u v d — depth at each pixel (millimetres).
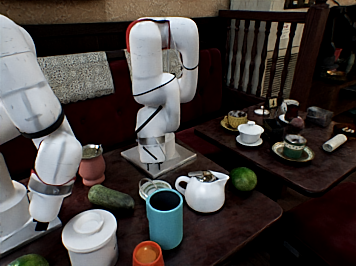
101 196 728
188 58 741
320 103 2104
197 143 1534
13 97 434
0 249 619
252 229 680
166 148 919
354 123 2648
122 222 701
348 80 1982
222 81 1890
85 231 532
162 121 727
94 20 1327
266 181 1801
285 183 882
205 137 1158
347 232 974
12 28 427
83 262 538
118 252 619
